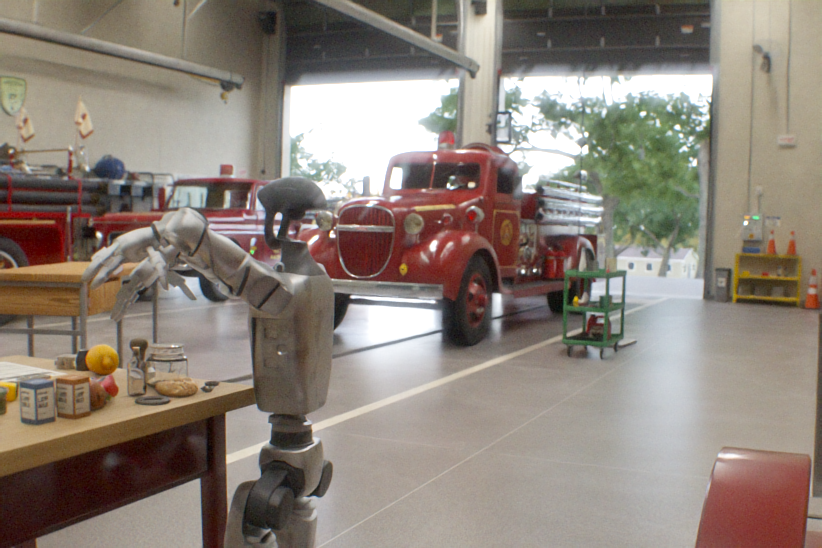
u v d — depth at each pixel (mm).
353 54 18971
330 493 4037
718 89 16427
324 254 9136
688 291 19099
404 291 8612
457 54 15134
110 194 15103
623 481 4399
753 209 16393
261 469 1831
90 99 15079
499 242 10416
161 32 16644
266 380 1772
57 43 13205
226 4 18450
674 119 34240
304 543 1985
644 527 3704
